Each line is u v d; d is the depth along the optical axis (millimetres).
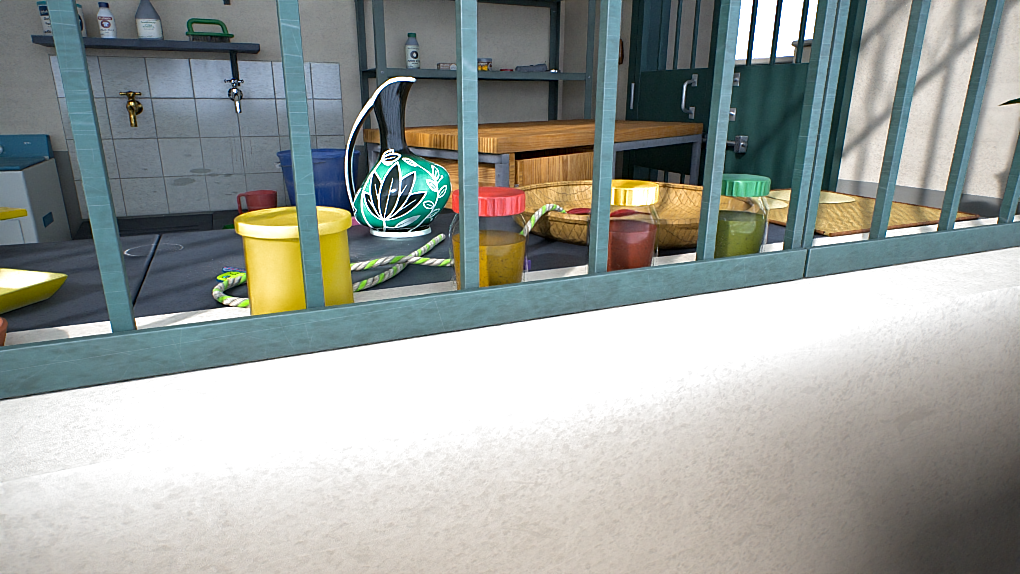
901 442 600
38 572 307
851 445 567
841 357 525
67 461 306
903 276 637
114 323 383
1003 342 628
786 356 495
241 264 659
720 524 520
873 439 579
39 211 2029
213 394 375
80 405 360
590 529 458
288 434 341
